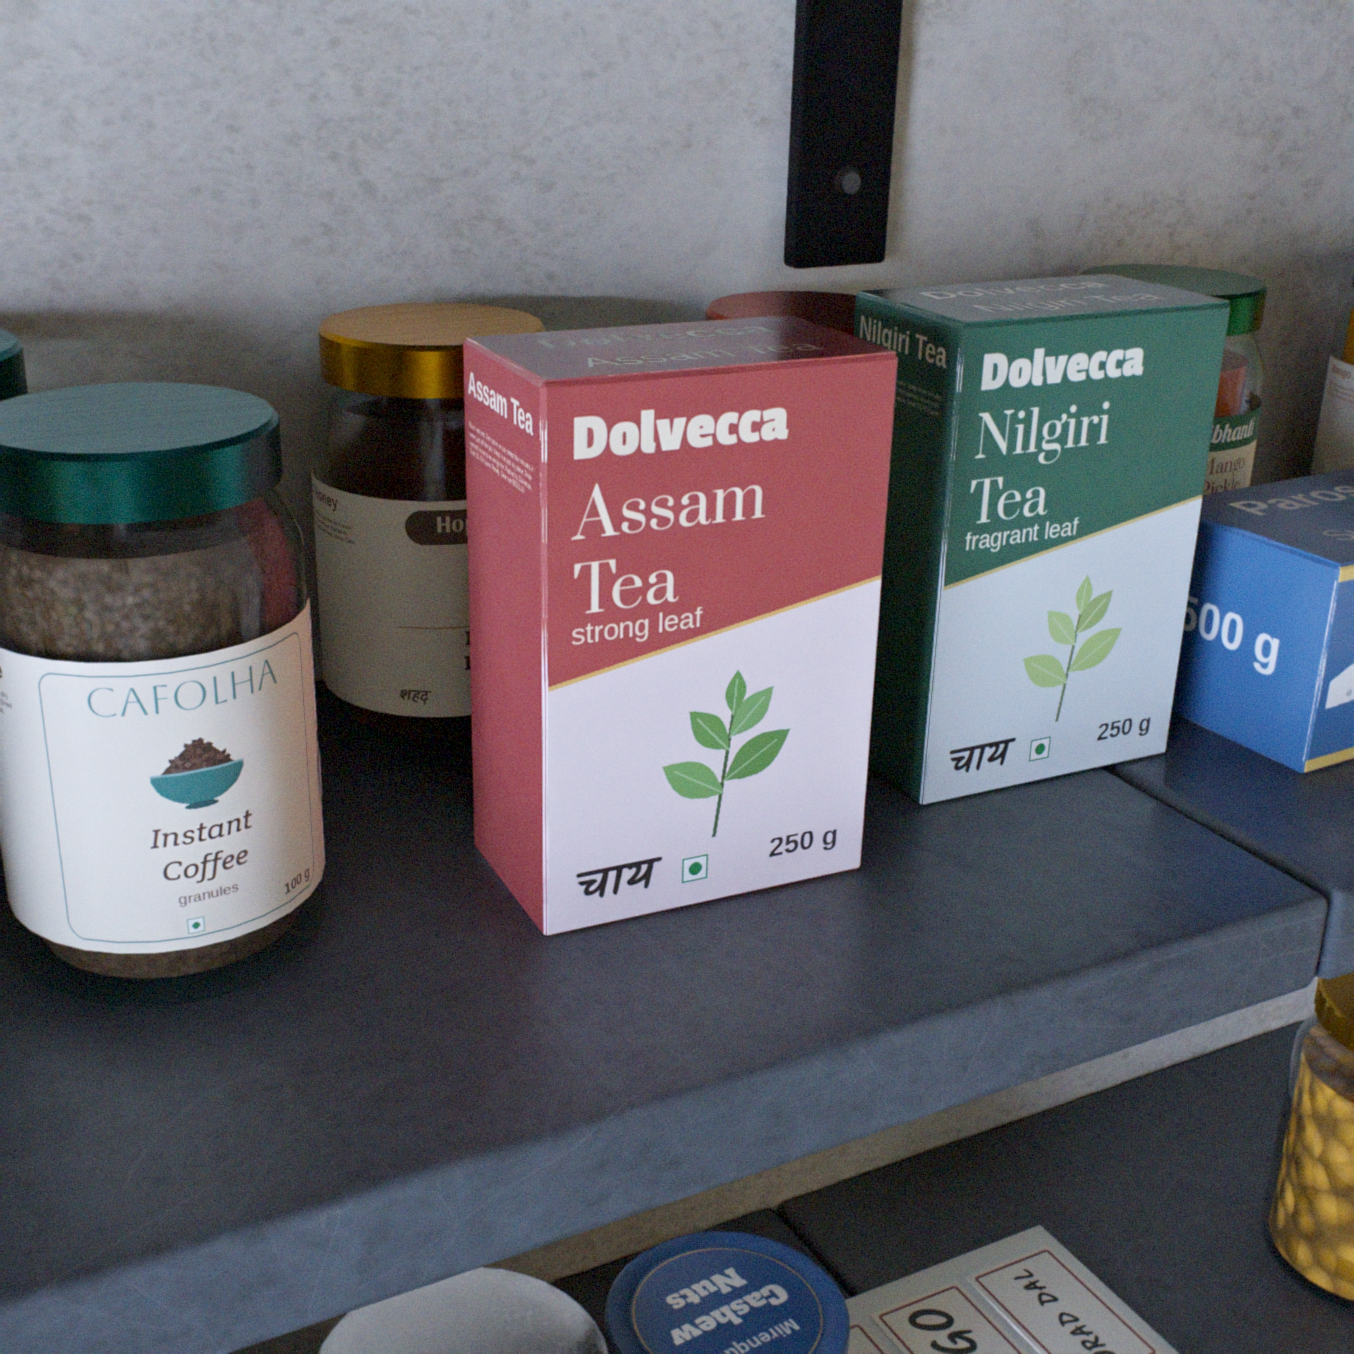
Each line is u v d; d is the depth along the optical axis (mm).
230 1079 391
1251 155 730
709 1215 797
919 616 509
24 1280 331
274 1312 355
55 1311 330
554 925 450
